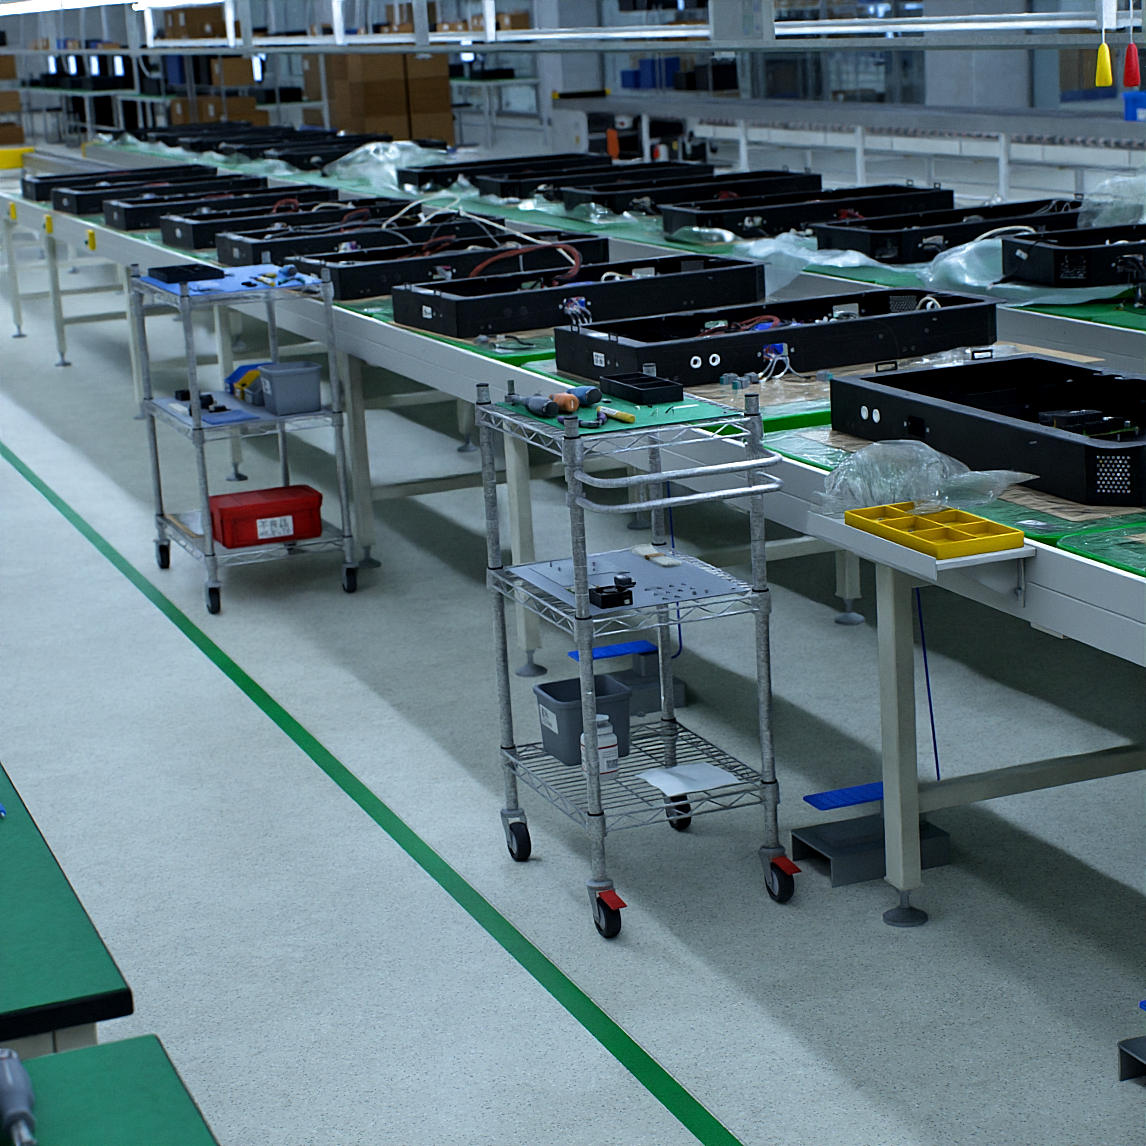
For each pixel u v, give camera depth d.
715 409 4.404
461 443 9.426
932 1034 3.906
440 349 6.310
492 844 4.911
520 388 5.774
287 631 6.713
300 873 4.815
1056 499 3.957
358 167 13.324
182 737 5.780
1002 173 15.332
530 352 6.005
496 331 6.331
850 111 17.087
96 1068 2.032
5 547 8.038
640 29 9.621
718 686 5.924
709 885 4.613
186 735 5.794
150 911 4.662
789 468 4.460
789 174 9.924
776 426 4.887
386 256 7.809
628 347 5.277
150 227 10.231
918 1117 3.627
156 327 13.604
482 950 4.366
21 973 2.247
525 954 4.334
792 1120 3.641
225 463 9.312
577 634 4.281
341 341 7.190
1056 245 6.660
